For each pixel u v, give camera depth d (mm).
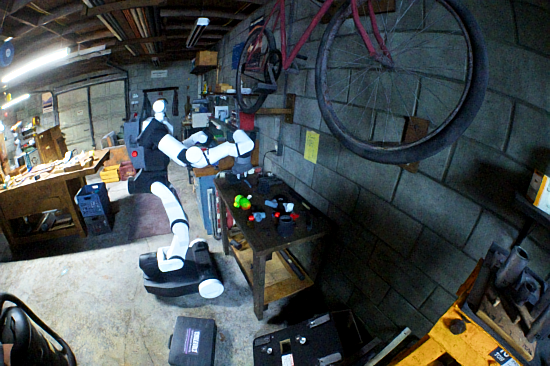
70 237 1755
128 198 2769
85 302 1141
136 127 960
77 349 740
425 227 762
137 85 4553
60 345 671
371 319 1081
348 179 1150
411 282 831
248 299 1591
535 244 313
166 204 1270
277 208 1401
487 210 505
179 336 1093
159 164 1115
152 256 1424
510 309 131
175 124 5664
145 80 4608
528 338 76
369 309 1095
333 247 1347
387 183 916
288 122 1546
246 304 1543
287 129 1616
